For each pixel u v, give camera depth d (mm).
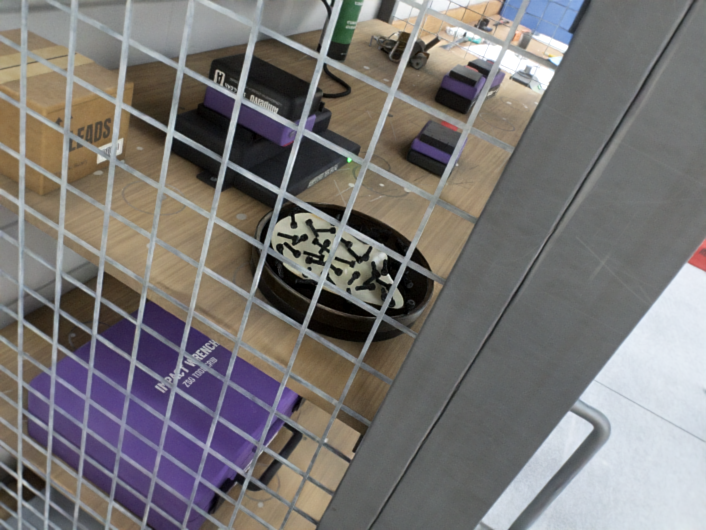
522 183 324
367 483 473
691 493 2061
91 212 616
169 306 560
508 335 365
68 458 820
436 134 960
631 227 308
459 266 360
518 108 1454
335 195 809
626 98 285
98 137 649
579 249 325
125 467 762
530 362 366
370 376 551
